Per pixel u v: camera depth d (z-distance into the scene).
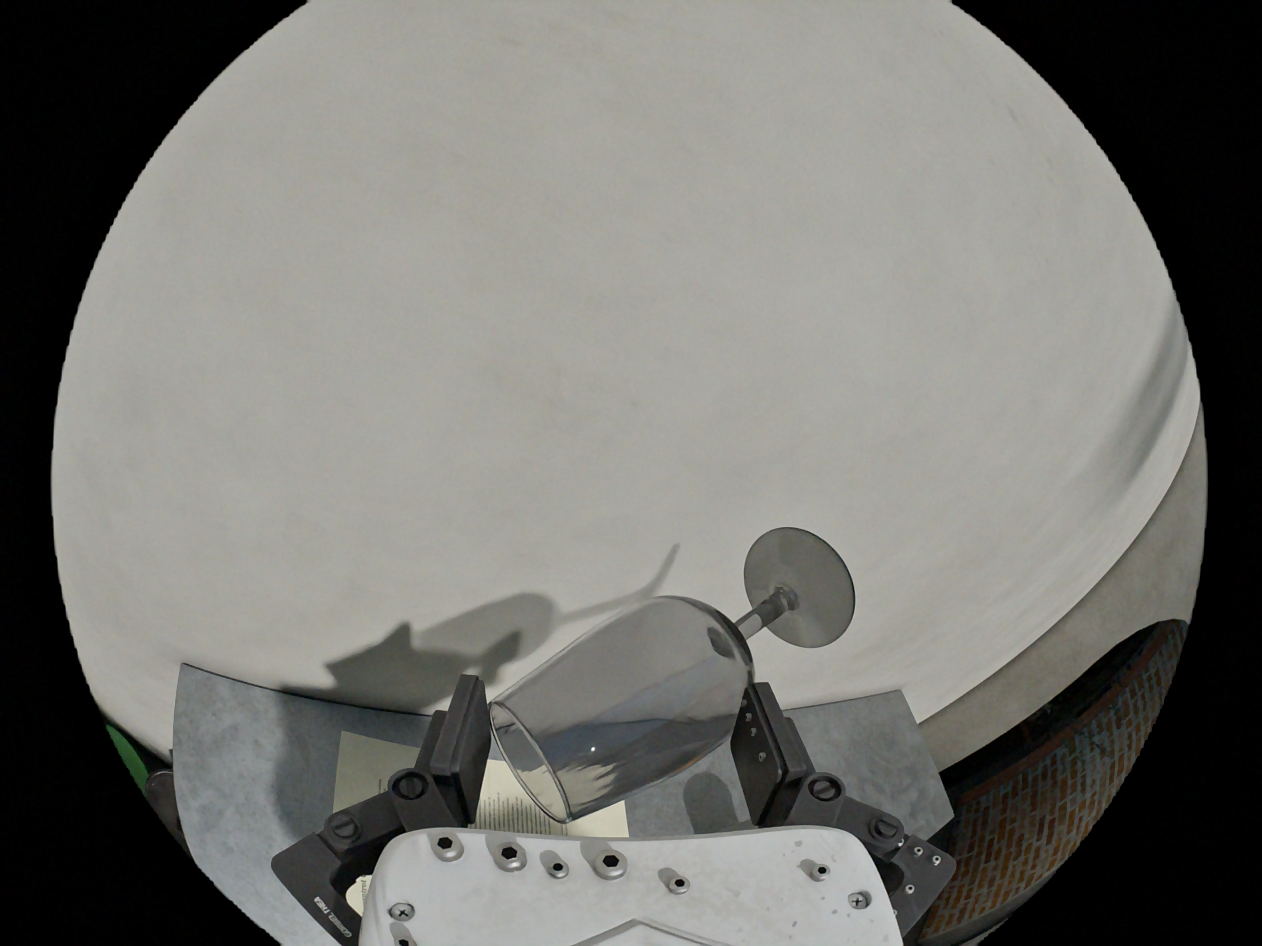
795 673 0.551
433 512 0.236
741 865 0.069
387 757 0.363
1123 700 1.303
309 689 0.350
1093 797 0.956
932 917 1.311
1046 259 0.193
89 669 0.286
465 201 0.140
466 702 0.123
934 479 0.320
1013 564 0.536
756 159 0.147
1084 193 0.155
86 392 0.116
